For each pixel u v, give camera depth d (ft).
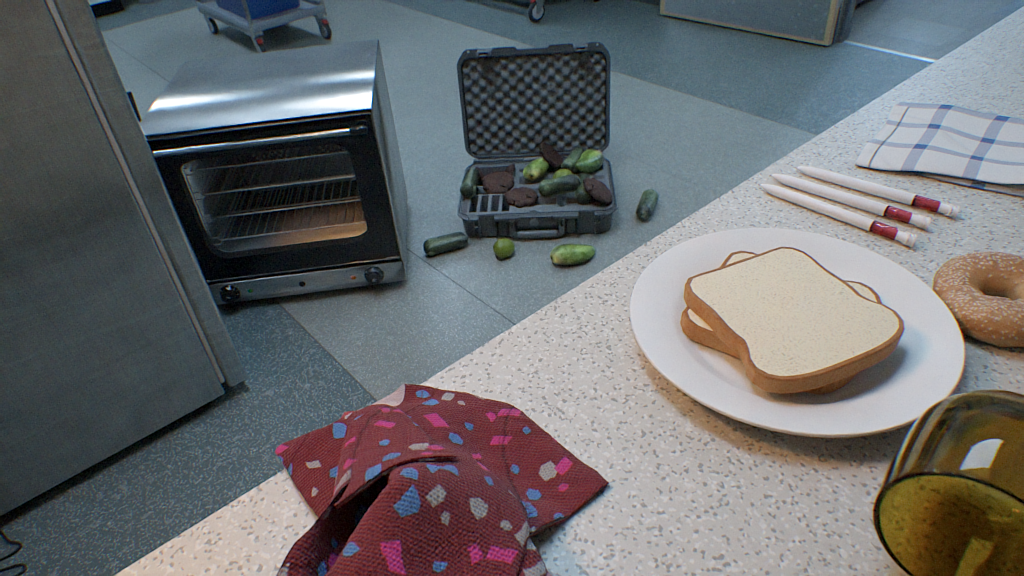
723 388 1.399
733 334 1.441
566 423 1.412
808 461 1.294
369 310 6.546
